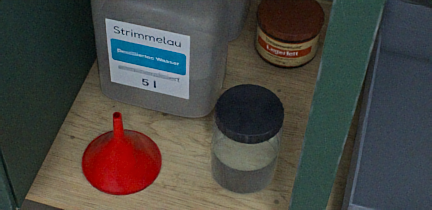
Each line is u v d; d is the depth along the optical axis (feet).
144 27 3.277
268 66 3.963
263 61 3.984
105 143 3.395
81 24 3.573
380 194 3.438
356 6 1.882
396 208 3.392
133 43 3.376
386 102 3.804
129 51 3.424
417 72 3.952
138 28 3.292
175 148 3.589
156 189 3.433
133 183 3.406
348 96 2.141
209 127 3.681
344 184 3.501
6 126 2.964
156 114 3.717
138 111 3.723
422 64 3.992
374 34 1.938
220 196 3.426
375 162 3.556
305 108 3.789
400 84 3.889
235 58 3.988
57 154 3.530
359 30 1.940
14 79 2.937
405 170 3.533
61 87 3.503
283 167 3.548
